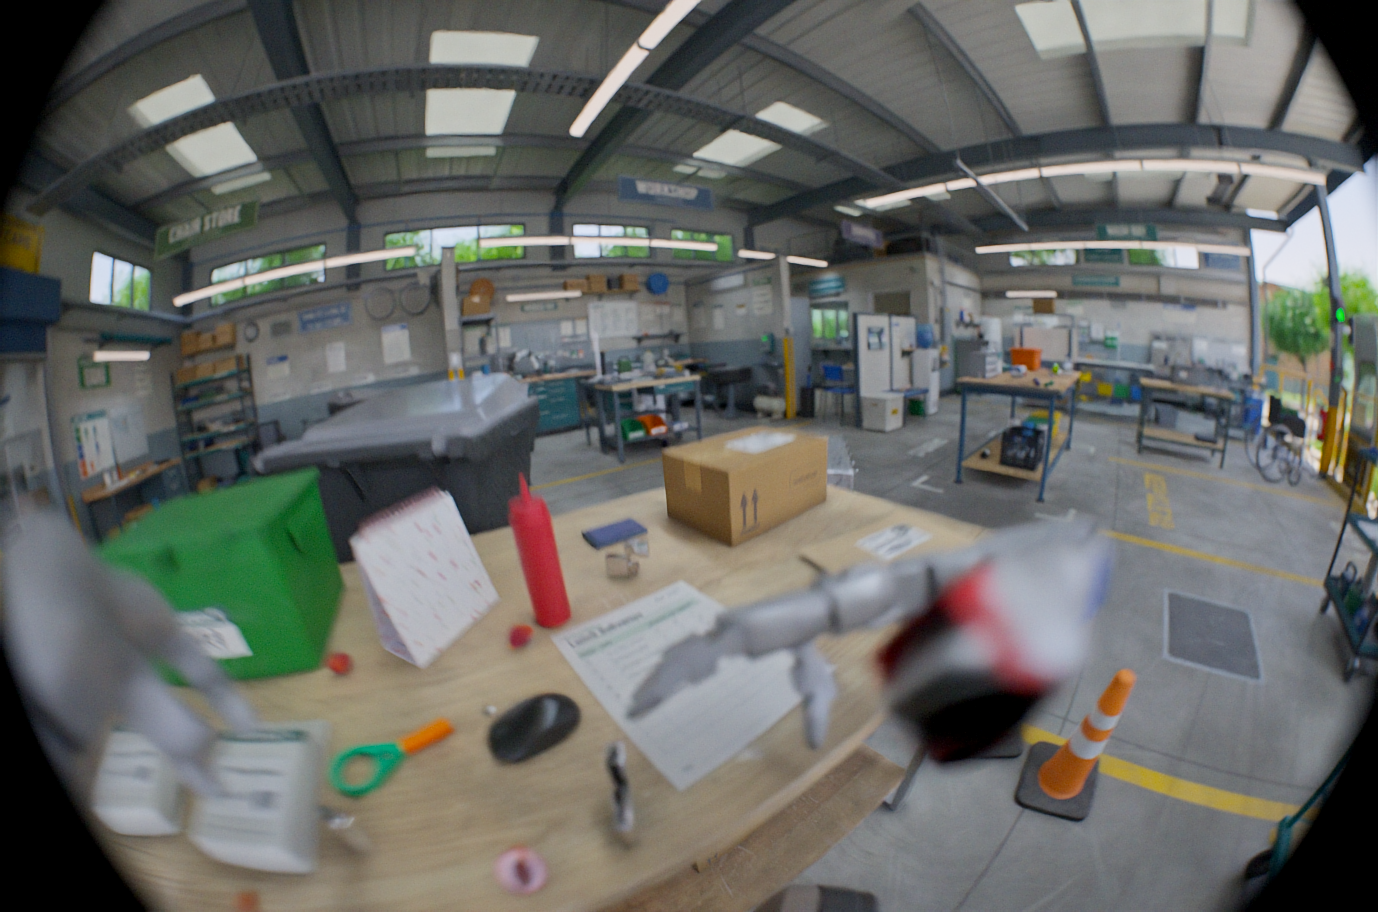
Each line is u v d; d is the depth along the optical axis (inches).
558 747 12.13
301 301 163.80
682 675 9.90
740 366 264.73
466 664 16.23
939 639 5.17
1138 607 44.30
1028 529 10.28
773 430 36.94
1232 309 121.75
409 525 17.97
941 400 273.50
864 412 204.47
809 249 387.44
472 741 11.77
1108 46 56.42
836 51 116.17
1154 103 68.17
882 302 422.74
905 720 5.28
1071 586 5.76
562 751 11.96
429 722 12.24
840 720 12.77
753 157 232.24
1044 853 16.55
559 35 99.11
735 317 270.23
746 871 21.54
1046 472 94.77
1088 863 12.08
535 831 8.41
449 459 35.96
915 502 111.70
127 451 61.61
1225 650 22.56
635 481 152.01
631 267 284.15
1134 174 140.61
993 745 4.35
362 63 76.43
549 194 245.18
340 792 7.39
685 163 222.85
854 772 30.47
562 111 154.17
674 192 162.74
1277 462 58.96
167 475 82.22
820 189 268.83
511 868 6.45
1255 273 91.71
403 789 8.67
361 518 36.84
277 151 95.02
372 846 5.84
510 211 232.97
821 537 27.96
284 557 13.10
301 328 165.32
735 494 27.16
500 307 238.10
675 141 201.61
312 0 37.39
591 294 271.07
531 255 246.46
